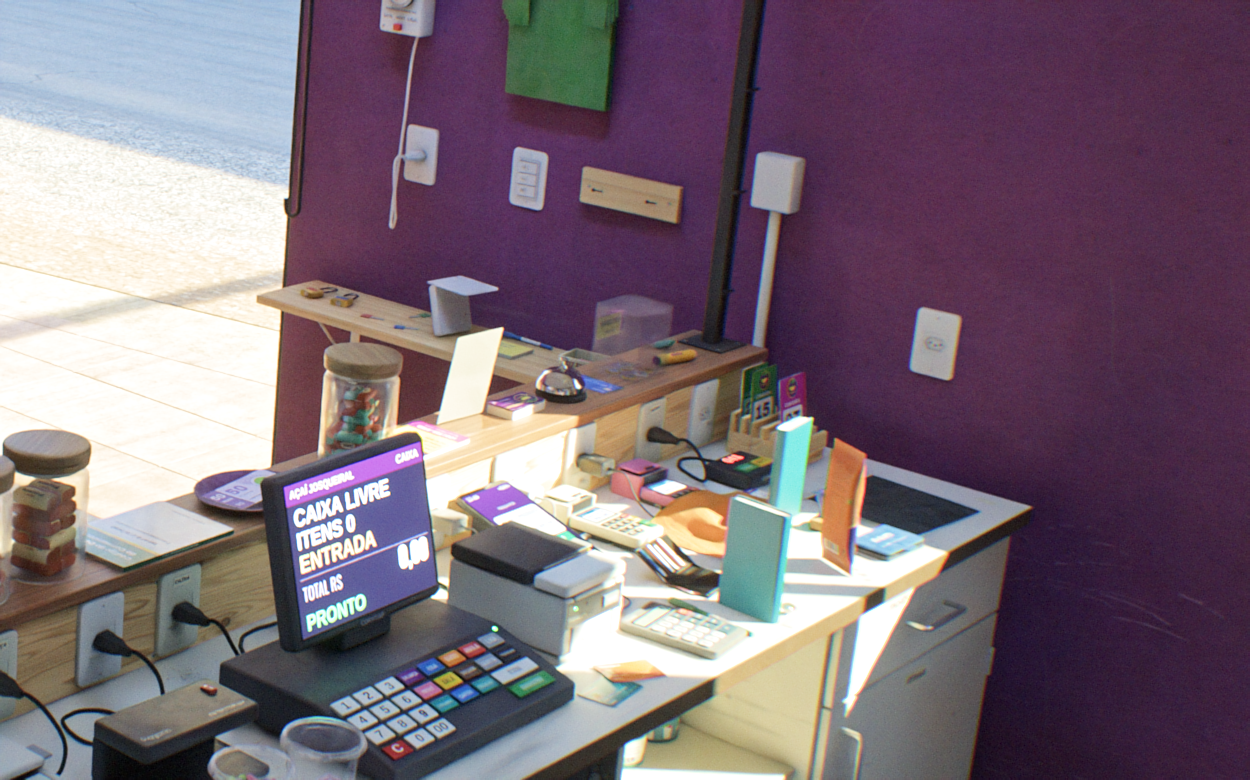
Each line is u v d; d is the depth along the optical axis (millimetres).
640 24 4173
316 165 4802
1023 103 3686
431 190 4593
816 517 3528
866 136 3893
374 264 4737
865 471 3805
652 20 4153
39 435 2817
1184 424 3594
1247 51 3425
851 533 3321
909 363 3912
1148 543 3670
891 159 3868
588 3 4180
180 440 6558
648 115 4196
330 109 4746
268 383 7128
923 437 3919
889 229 3894
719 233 3913
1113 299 3639
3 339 7461
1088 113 3614
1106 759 3788
